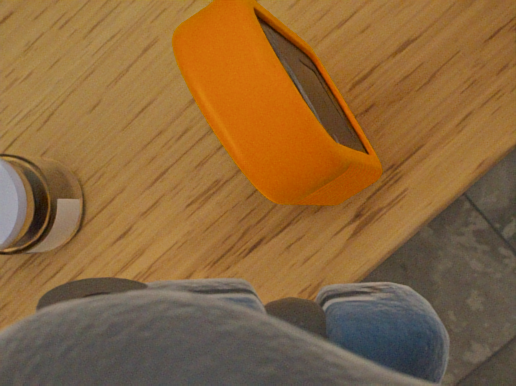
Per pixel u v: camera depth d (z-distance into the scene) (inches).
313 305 6.05
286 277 13.61
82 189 14.09
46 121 14.13
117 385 3.49
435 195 13.18
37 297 14.30
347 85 13.32
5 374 3.75
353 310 5.96
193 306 3.66
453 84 13.06
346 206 13.41
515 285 41.48
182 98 13.74
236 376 3.40
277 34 11.09
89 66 13.97
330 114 11.51
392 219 13.30
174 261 13.89
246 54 9.14
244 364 3.43
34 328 3.82
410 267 42.25
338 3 13.28
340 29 13.29
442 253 41.97
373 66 13.24
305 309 6.00
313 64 13.04
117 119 13.93
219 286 6.06
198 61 9.29
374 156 12.84
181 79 13.73
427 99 13.13
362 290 6.17
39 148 14.17
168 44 13.74
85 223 14.10
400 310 5.98
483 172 13.22
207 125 13.70
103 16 13.89
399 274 42.35
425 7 13.07
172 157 13.82
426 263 42.12
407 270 42.28
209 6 9.67
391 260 42.38
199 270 13.83
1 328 14.43
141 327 3.61
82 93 14.01
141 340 3.56
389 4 13.16
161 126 13.82
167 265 13.91
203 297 3.75
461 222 41.75
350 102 13.32
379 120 13.26
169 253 13.90
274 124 9.19
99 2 13.89
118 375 3.51
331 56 13.33
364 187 12.74
